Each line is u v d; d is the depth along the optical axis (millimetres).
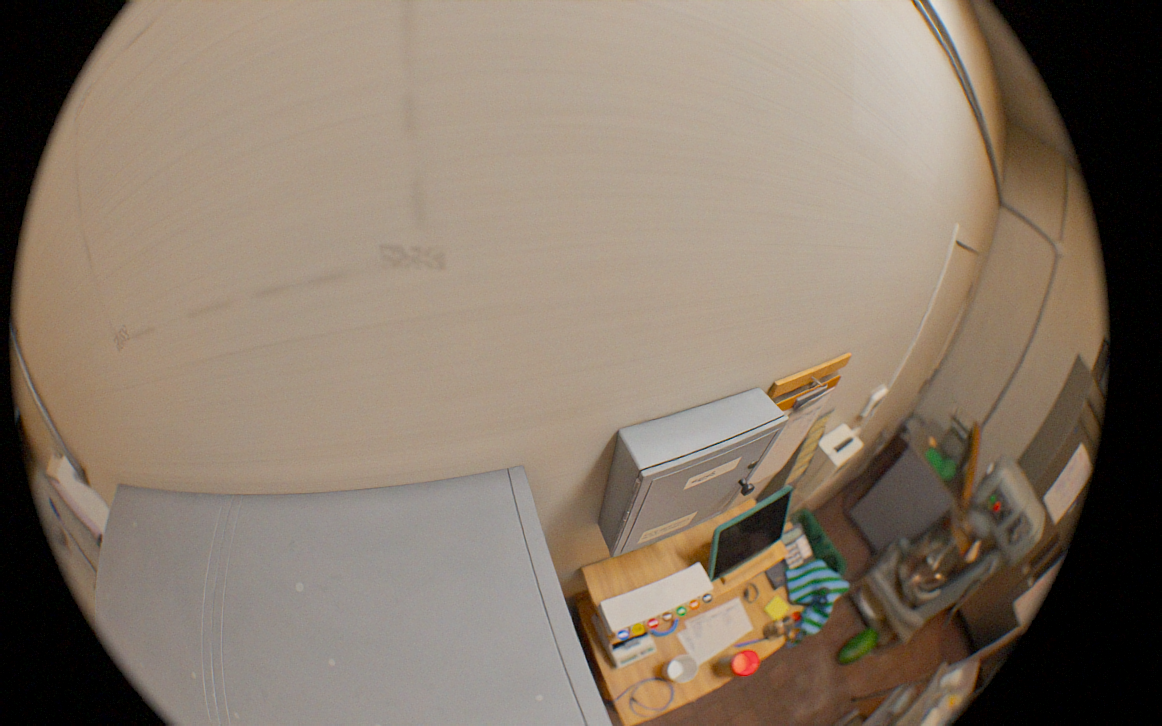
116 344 132
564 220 240
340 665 164
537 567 283
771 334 394
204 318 179
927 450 1234
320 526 288
